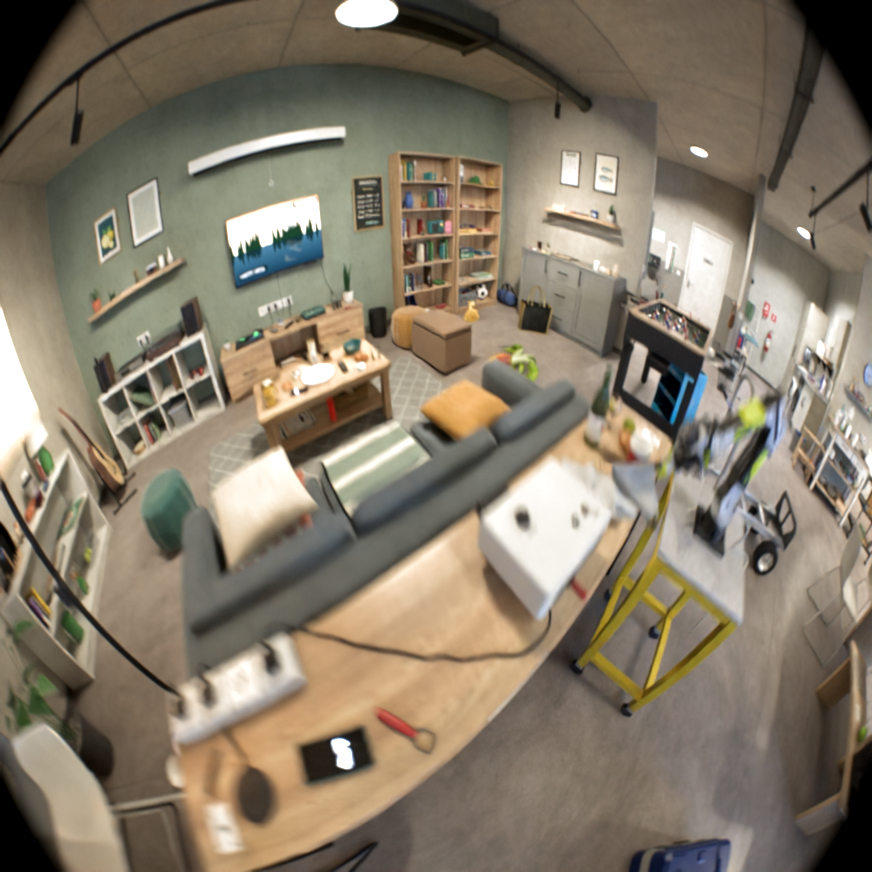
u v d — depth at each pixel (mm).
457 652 563
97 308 1401
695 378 1646
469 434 1037
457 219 3632
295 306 3182
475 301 4495
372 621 608
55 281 880
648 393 2952
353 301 3434
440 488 934
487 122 3411
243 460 2193
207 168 1721
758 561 1215
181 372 2304
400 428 1673
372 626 600
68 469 1056
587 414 1227
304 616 643
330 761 395
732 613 489
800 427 2108
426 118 2945
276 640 520
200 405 2793
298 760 391
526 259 3986
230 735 389
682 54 750
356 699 491
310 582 707
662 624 1113
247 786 323
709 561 618
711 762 630
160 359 2040
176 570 1440
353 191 2938
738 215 2551
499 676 524
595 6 804
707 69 687
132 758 561
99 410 1829
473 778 897
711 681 919
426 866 641
